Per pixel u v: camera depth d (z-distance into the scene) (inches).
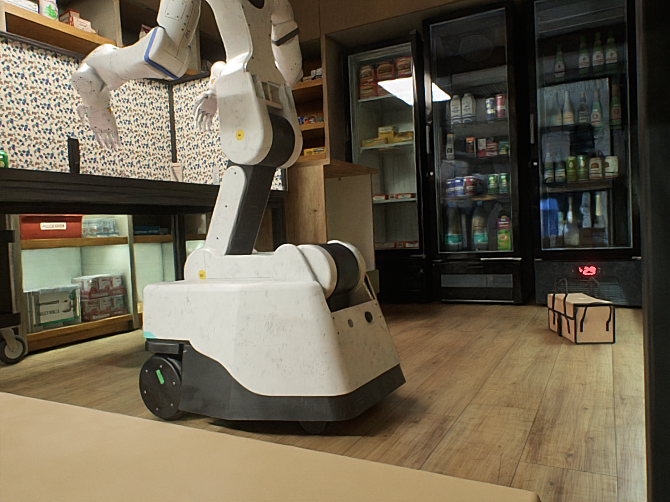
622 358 73.65
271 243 105.80
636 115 110.63
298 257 52.13
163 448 8.95
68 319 101.46
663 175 6.91
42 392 70.06
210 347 51.61
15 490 7.66
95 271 118.84
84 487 7.65
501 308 122.16
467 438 48.45
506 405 56.77
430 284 137.05
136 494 7.37
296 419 48.47
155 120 106.19
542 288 121.35
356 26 139.63
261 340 50.09
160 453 8.74
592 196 133.71
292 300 50.29
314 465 8.03
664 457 7.08
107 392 68.66
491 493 6.95
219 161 104.52
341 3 140.95
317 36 144.87
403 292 136.62
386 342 57.79
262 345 49.99
